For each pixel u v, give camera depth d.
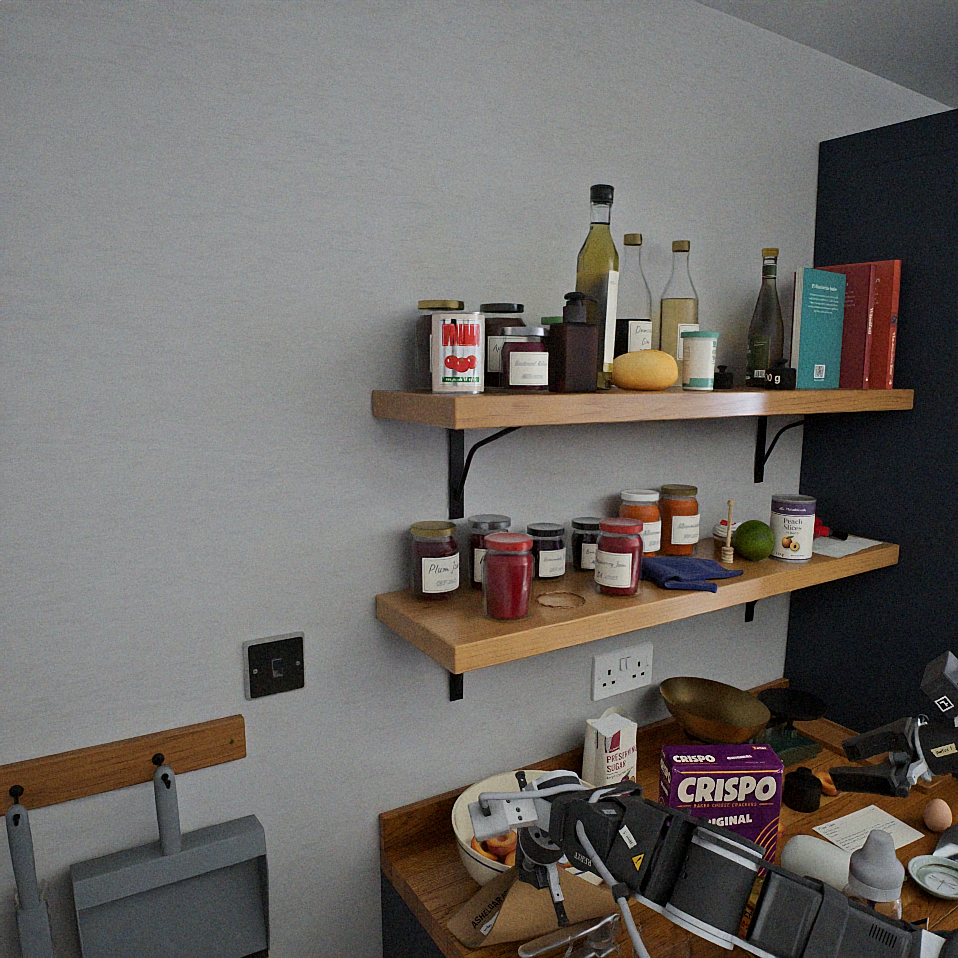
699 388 1.112
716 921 0.565
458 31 1.047
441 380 0.932
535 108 1.131
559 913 0.805
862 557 1.347
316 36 0.945
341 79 0.970
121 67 0.834
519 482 1.212
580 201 1.199
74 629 0.892
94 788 0.910
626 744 1.254
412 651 1.149
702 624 1.499
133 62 0.839
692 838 0.616
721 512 1.482
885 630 1.455
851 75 1.524
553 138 1.156
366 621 1.100
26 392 0.831
